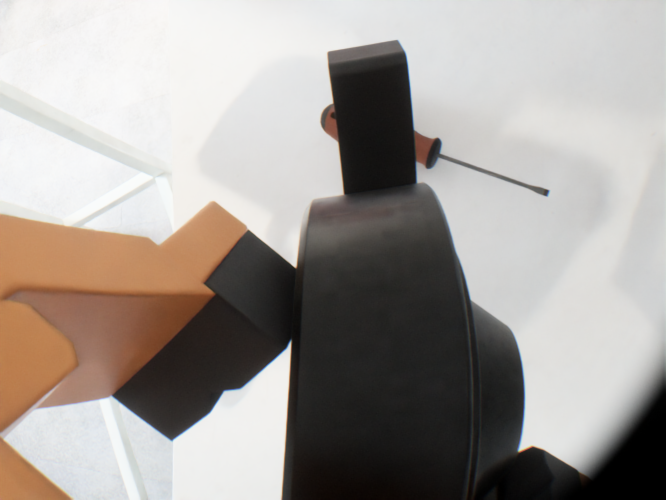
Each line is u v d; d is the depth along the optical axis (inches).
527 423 7.29
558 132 9.72
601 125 9.06
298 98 14.23
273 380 11.25
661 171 7.66
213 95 15.84
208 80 16.16
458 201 10.64
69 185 56.87
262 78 15.13
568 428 6.60
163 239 47.87
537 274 8.78
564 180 9.22
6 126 66.54
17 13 74.80
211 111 15.66
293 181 13.34
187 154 15.52
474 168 10.25
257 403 11.16
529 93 10.51
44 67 66.87
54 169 59.03
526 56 10.86
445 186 10.98
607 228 8.11
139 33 60.09
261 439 10.62
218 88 15.84
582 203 8.74
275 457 10.19
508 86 10.91
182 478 11.08
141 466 38.31
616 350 6.76
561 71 10.16
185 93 16.45
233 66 15.86
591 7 10.11
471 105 11.34
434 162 11.02
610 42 9.52
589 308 7.64
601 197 8.48
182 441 11.64
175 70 17.02
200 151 15.31
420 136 11.18
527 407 7.48
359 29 13.96
